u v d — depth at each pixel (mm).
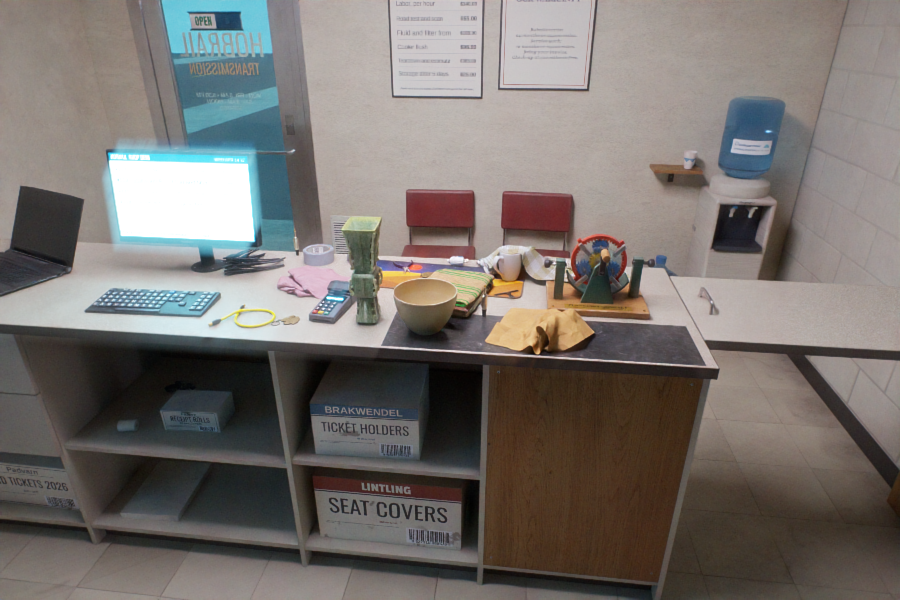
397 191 3593
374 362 1985
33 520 2107
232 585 1964
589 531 1800
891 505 2278
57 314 1740
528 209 3465
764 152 2963
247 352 2376
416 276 1992
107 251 2221
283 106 3452
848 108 2838
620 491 1718
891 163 2486
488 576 1996
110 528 2075
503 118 3330
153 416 2067
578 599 1916
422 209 3522
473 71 3235
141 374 2315
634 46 3090
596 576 1886
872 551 2091
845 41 2895
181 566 2033
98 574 2003
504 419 1656
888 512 2257
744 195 3047
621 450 1653
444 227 3560
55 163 3236
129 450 1903
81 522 2084
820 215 3050
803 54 3011
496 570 1994
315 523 2080
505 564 1907
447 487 1859
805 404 2898
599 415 1611
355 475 1907
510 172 3458
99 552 2086
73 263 2109
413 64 3257
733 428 2727
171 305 1767
